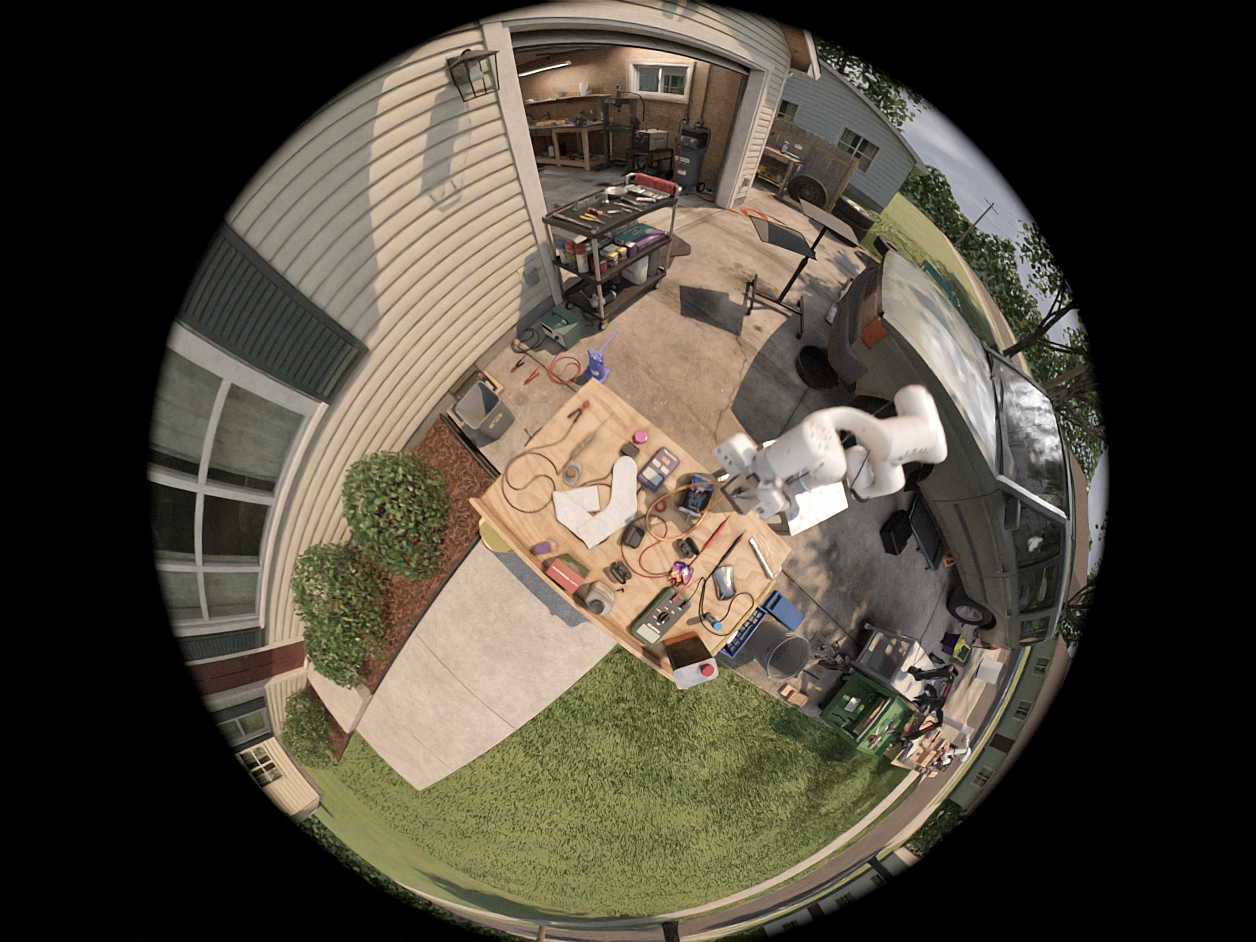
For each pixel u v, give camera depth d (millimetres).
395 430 1406
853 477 657
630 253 1373
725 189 1987
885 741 752
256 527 731
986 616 789
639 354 1827
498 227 976
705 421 1748
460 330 1360
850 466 660
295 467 741
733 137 1209
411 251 712
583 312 1885
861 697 1246
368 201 331
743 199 2259
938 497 1086
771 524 1085
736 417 1757
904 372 871
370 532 965
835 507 919
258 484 708
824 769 1152
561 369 1804
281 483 689
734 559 775
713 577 766
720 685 1446
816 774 1162
